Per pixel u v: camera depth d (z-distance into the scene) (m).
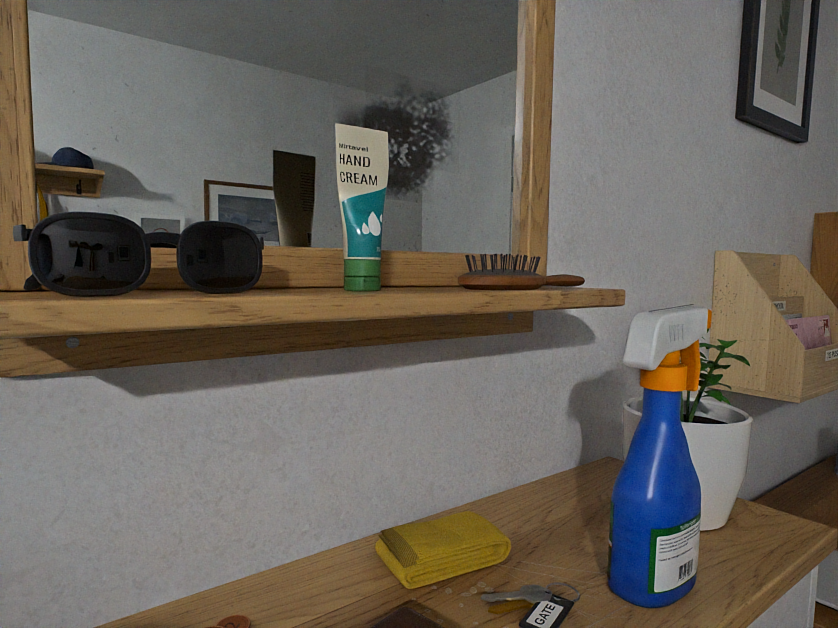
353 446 0.519
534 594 0.416
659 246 0.817
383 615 0.397
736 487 0.522
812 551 0.501
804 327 0.928
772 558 0.484
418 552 0.435
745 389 0.893
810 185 1.157
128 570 0.408
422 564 0.433
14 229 0.285
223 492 0.447
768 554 0.491
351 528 0.525
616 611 0.405
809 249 1.183
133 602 0.412
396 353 0.540
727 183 0.931
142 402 0.404
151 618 0.390
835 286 1.156
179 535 0.428
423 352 0.561
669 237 0.832
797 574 0.479
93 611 0.396
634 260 0.780
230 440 0.447
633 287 0.784
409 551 0.437
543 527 0.537
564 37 0.652
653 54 0.767
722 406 0.583
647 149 0.777
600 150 0.712
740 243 0.979
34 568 0.372
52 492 0.375
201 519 0.437
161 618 0.391
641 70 0.753
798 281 1.052
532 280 0.492
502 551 0.469
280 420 0.472
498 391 0.632
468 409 0.606
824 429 1.337
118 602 0.405
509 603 0.406
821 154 1.180
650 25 0.757
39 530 0.372
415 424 0.562
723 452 0.507
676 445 0.411
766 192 1.028
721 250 0.914
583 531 0.530
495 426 0.634
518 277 0.480
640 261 0.789
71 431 0.378
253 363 0.453
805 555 0.491
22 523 0.366
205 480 0.437
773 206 1.052
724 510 0.526
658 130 0.790
